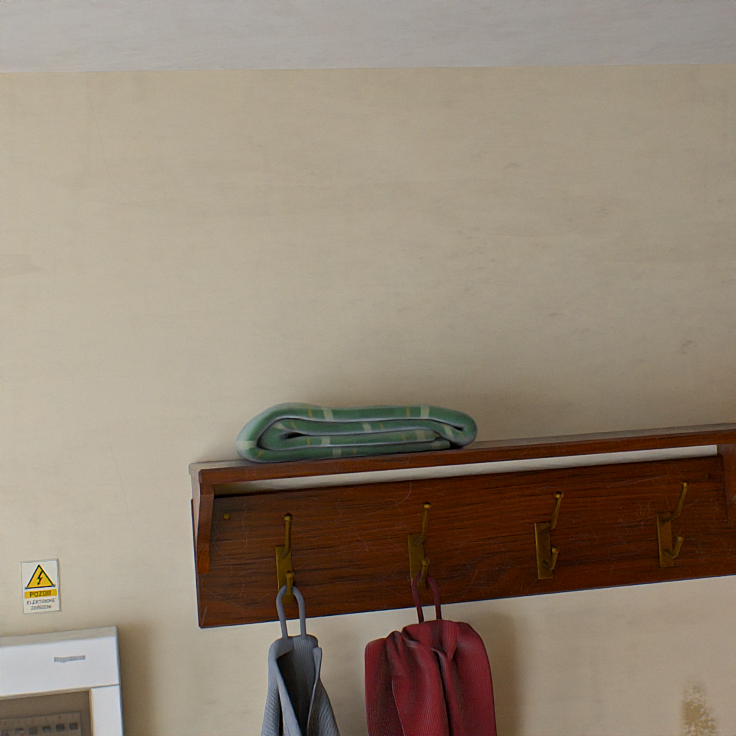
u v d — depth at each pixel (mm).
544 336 1873
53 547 1719
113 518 1736
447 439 1629
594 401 1884
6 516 1708
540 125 1886
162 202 1770
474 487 1820
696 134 1935
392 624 1807
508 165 1873
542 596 1854
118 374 1747
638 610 1882
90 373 1740
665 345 1910
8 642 1650
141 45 1652
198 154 1783
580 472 1853
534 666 1846
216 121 1790
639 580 1863
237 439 1665
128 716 1728
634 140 1915
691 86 1937
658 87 1926
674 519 1879
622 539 1861
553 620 1855
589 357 1885
